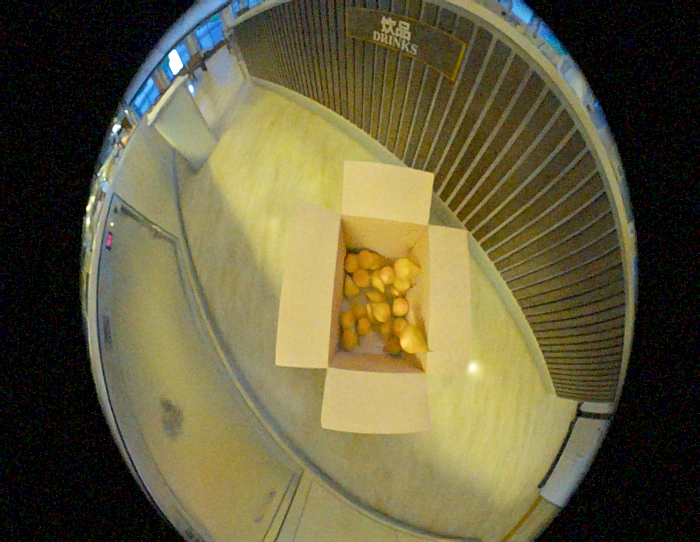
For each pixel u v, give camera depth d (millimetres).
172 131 539
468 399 733
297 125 1052
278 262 858
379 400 414
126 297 207
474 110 368
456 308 490
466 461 650
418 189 514
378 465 670
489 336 795
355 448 692
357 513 484
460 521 509
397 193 523
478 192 579
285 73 849
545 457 516
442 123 515
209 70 1932
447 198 749
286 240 880
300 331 444
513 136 319
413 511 583
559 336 468
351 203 540
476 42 182
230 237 884
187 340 485
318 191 935
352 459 678
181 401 293
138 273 314
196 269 845
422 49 319
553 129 167
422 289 575
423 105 505
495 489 552
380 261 807
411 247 729
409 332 459
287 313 433
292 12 348
